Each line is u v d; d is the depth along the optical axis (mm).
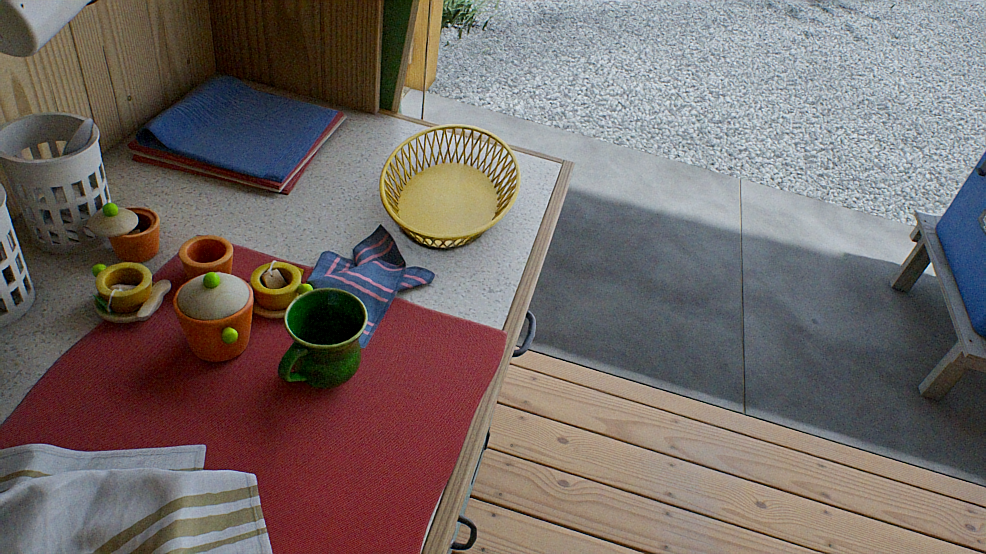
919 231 2424
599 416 1891
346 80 1095
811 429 1977
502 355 783
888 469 1914
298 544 588
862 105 3743
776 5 4781
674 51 3889
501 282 874
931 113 3818
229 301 673
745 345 2192
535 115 3087
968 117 3866
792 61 4054
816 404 2052
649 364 2064
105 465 611
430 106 2985
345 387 716
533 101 3176
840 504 1803
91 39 856
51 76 812
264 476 629
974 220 2136
